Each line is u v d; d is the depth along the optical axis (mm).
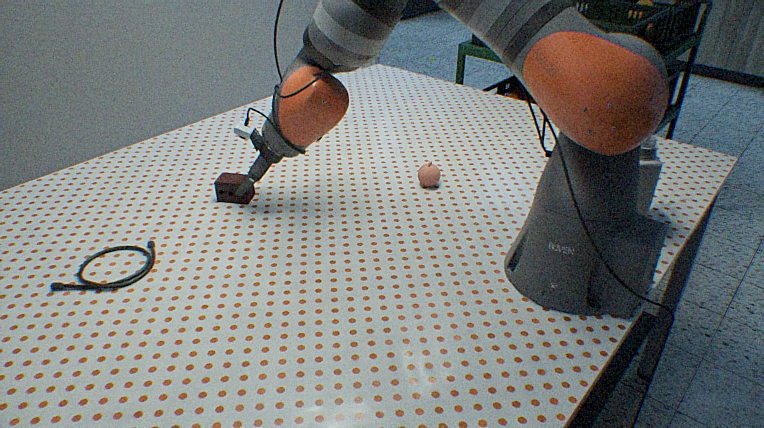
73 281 1052
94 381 850
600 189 930
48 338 925
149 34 1489
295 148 1159
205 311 986
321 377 863
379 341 929
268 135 1162
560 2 828
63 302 1001
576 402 826
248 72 1784
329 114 1098
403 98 1885
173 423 788
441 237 1189
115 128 1506
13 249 1136
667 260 1127
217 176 1408
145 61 1506
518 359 898
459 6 870
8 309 984
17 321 958
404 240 1178
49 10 1283
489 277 1076
